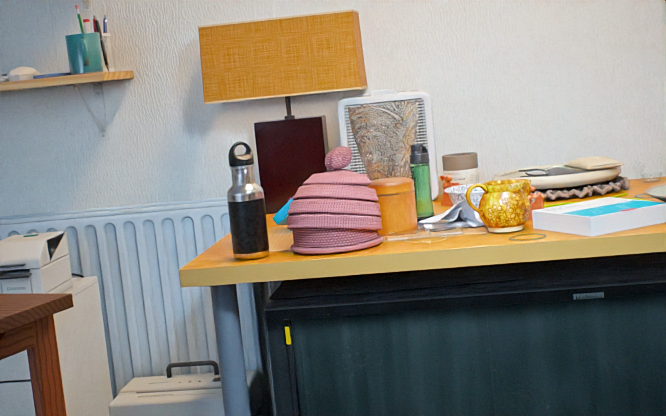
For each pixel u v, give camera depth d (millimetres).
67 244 2650
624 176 2806
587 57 2780
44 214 2926
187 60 2906
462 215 2260
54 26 2939
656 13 2746
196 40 2896
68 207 2999
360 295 2218
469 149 2846
